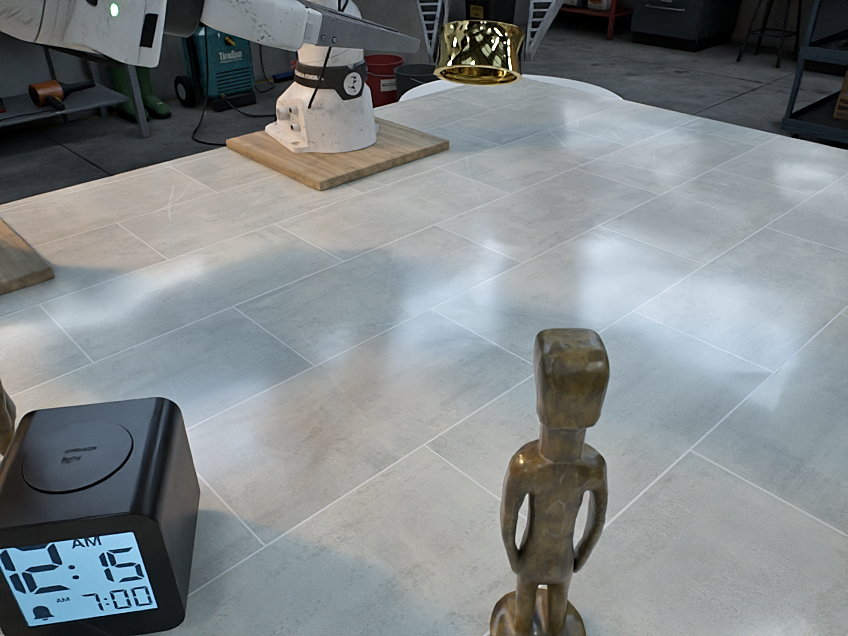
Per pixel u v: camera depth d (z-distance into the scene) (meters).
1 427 0.541
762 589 0.502
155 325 0.803
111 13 0.350
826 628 0.476
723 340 0.766
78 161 3.769
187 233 1.007
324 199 1.106
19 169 3.677
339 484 0.592
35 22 0.370
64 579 0.441
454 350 0.755
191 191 1.139
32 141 4.059
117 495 0.432
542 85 1.671
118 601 0.459
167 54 4.639
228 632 0.478
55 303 0.847
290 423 0.658
